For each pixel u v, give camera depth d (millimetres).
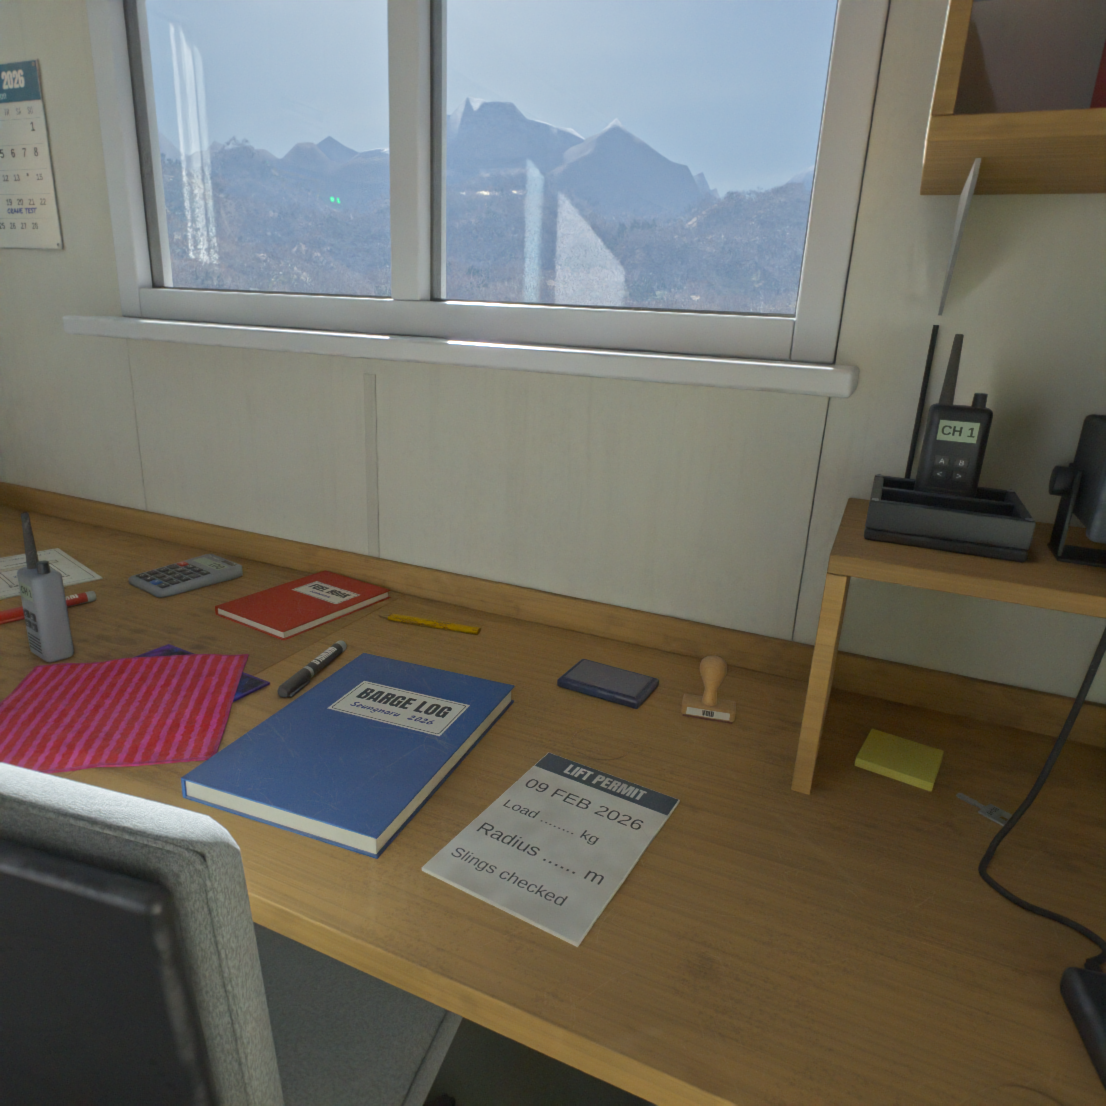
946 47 564
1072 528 829
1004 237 800
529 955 555
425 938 565
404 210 1067
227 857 433
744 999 527
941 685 929
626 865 645
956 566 675
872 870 659
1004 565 685
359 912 586
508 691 891
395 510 1216
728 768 799
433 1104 1097
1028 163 640
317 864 634
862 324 875
